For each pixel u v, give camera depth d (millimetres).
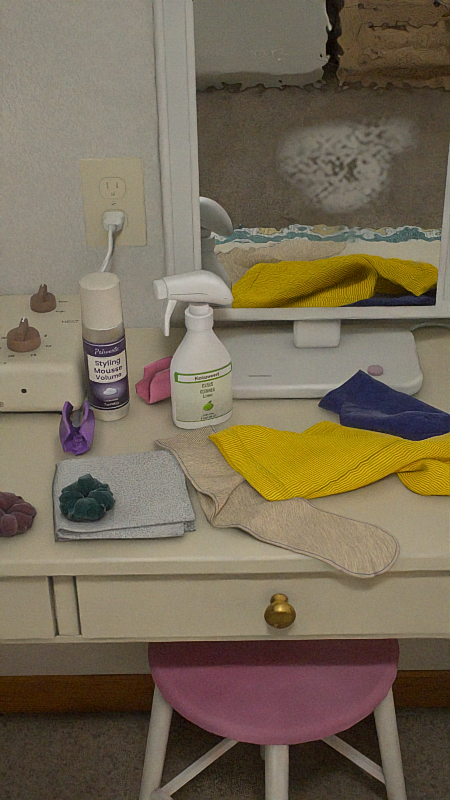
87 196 1626
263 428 1464
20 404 1515
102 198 1627
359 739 2062
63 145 1593
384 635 1396
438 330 1696
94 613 1368
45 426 1514
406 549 1304
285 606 1327
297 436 1442
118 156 1601
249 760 2029
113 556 1303
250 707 1523
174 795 1972
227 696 1539
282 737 1494
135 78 1546
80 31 1515
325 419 1515
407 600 1358
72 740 2072
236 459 1428
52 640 1400
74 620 1384
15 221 1650
